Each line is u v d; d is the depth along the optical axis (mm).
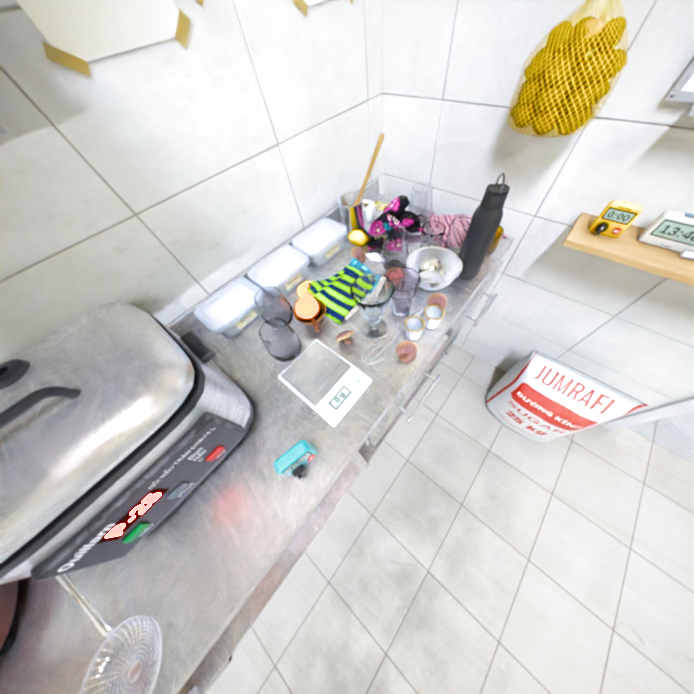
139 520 375
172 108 467
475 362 1491
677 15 437
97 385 322
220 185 595
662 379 896
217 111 521
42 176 394
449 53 658
